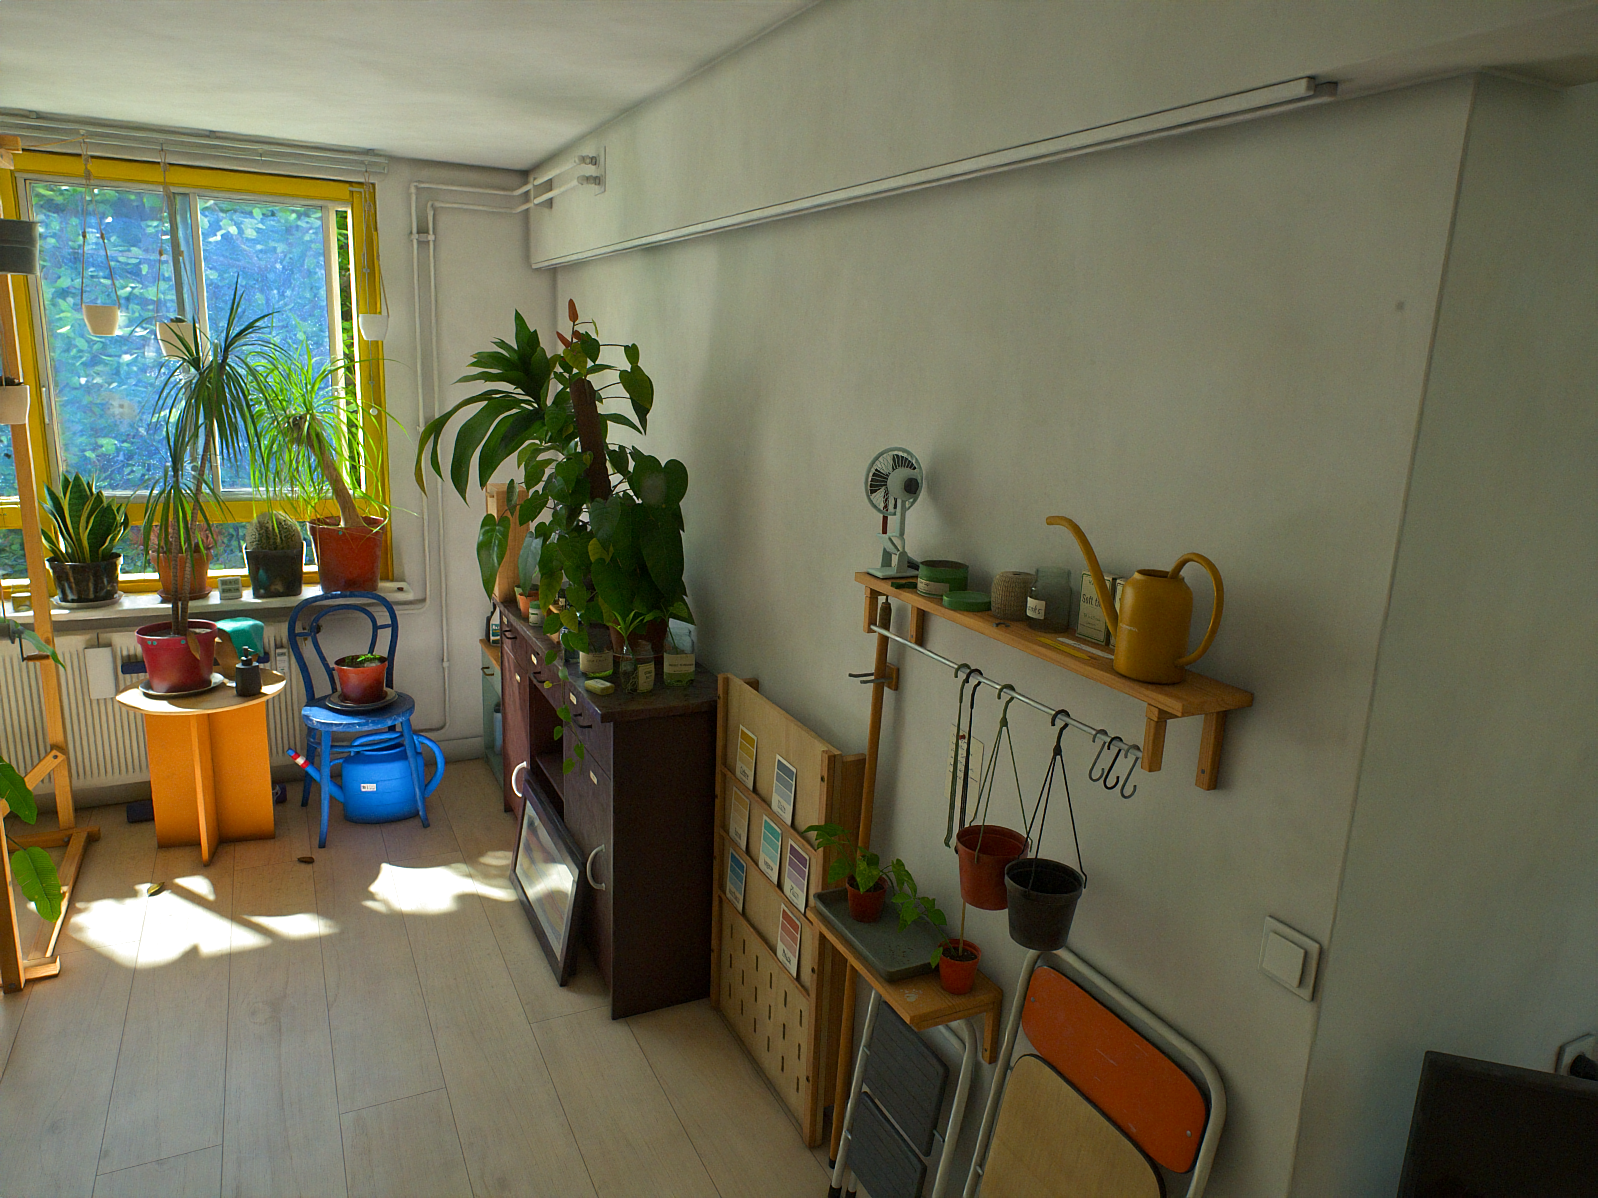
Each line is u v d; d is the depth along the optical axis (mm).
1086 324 1630
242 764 3822
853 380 2280
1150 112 1347
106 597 3856
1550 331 1238
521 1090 2651
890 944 2064
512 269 4362
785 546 2634
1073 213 1640
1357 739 1264
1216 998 1485
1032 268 1734
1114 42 1392
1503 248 1169
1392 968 1388
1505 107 1121
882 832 2293
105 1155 2389
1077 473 1670
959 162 1717
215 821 3803
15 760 3861
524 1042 2833
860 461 2275
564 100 3032
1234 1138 1472
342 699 4002
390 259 4156
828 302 2357
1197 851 1499
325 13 2302
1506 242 1169
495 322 4378
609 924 2915
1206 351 1428
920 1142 2064
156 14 2360
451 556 4507
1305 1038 1357
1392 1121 1473
